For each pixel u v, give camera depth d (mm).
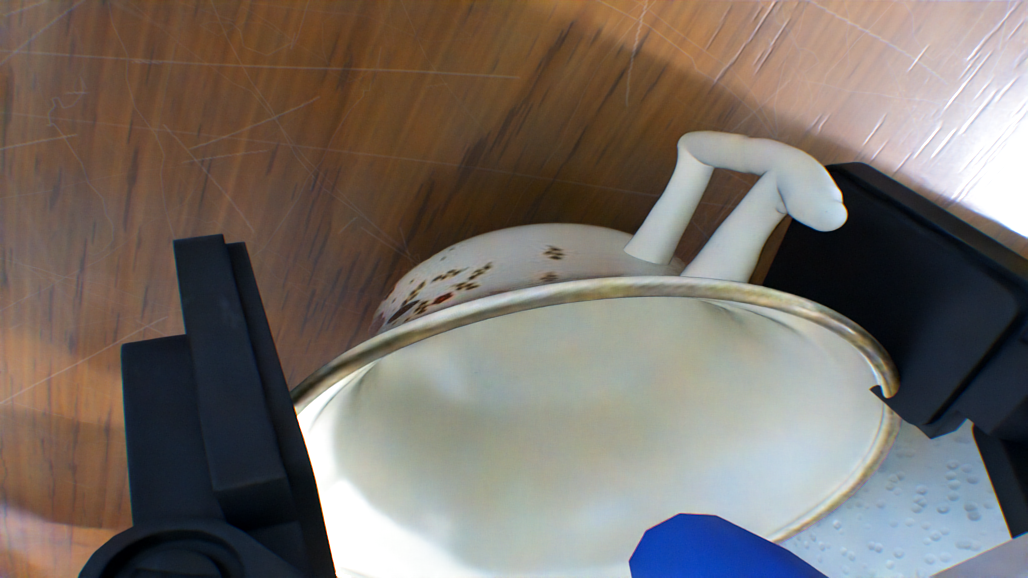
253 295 71
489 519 139
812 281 113
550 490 146
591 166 134
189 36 109
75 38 106
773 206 90
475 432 152
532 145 130
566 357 154
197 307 67
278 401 60
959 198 151
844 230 104
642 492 142
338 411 108
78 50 107
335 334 155
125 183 124
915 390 98
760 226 91
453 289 107
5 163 118
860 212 101
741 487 133
